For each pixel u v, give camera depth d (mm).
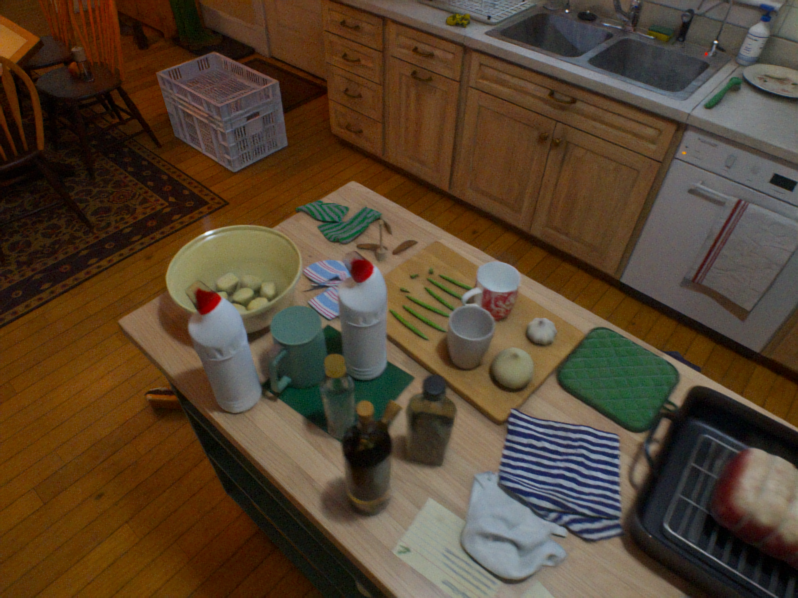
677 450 908
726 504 751
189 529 1686
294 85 3795
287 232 1282
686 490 859
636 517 755
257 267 1155
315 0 3493
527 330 1064
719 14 2062
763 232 1783
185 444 1887
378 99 2731
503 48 2077
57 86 2792
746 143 1686
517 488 826
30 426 1917
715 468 884
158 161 3096
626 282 2327
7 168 2289
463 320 992
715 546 799
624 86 1874
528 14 2335
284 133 3187
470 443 913
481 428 934
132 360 2130
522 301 1118
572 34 2334
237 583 1582
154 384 2055
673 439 918
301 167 3094
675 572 765
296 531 1333
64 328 2233
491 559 767
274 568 1614
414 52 2358
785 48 1977
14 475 1789
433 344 1034
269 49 4086
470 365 979
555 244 2475
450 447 907
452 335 934
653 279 2227
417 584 759
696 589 761
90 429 1916
